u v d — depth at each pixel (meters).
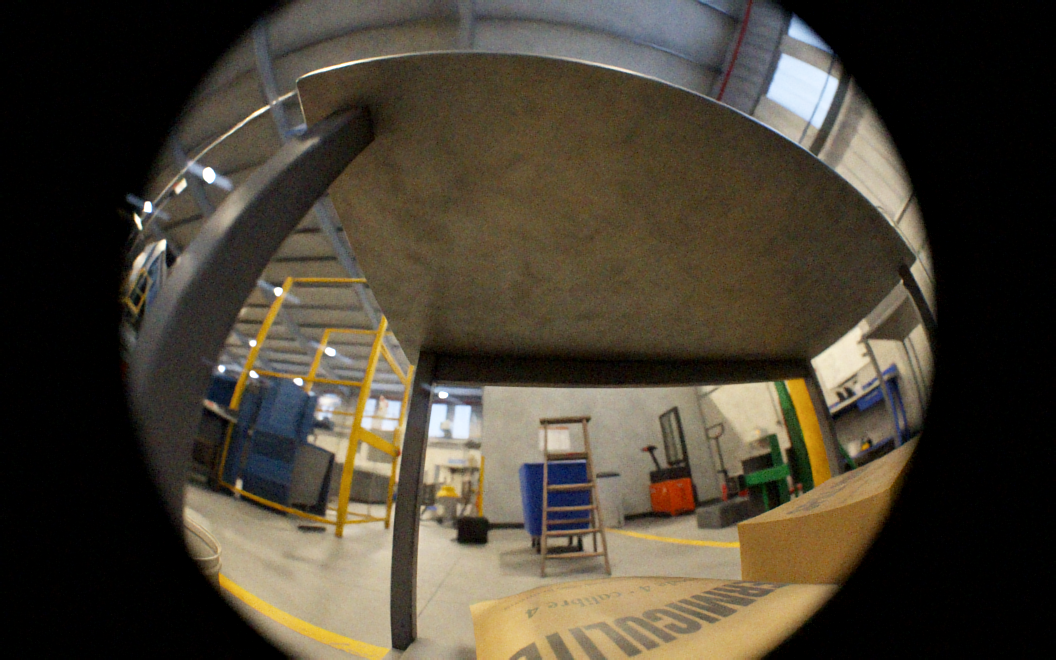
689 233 0.393
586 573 1.433
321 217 7.700
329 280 3.515
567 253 0.433
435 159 0.302
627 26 3.950
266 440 2.418
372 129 0.257
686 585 0.275
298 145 0.170
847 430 2.304
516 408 5.538
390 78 0.216
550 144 0.292
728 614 0.155
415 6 3.464
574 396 5.804
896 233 0.293
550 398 5.730
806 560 0.259
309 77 0.191
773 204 0.330
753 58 3.233
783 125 3.174
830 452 0.614
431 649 0.308
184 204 5.974
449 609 0.851
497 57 0.211
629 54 4.531
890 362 1.739
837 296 0.503
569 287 0.500
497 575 1.450
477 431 19.299
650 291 0.509
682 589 0.261
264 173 0.143
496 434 5.201
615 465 5.045
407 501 0.490
